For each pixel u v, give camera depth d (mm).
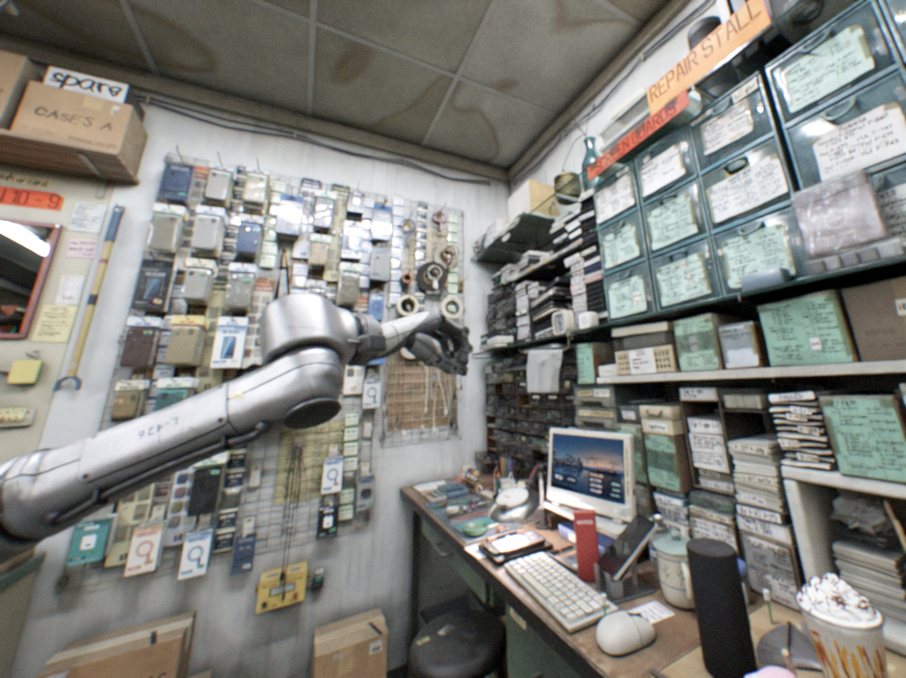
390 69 1691
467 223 2260
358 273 1718
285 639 1381
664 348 989
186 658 1191
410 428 1788
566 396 1403
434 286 1920
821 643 486
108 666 1048
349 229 1783
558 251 1563
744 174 861
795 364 731
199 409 343
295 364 364
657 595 756
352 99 1853
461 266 2139
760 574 740
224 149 1712
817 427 708
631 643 604
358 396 1714
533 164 2246
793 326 742
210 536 1283
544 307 1517
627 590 772
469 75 1746
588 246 1350
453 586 1702
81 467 311
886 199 640
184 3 1364
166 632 1149
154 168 1563
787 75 800
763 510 748
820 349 699
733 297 806
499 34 1548
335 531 1488
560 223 1583
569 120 1935
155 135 1595
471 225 2270
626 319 1069
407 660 1509
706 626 560
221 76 1682
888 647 578
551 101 1935
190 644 1226
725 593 555
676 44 1387
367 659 1320
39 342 1274
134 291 1418
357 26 1483
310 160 1893
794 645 591
